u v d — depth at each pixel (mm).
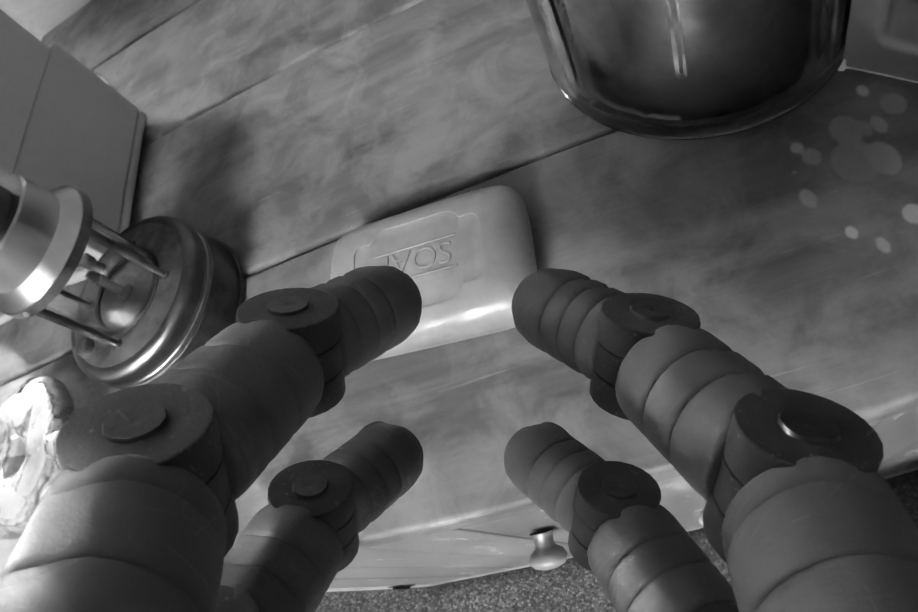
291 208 324
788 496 57
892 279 197
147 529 51
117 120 385
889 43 202
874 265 201
